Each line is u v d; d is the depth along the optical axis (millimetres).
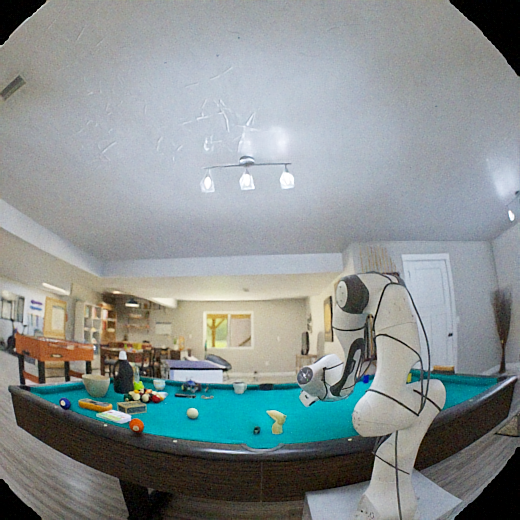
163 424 973
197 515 951
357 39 778
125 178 1902
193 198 2296
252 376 7335
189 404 1388
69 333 5650
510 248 2552
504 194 1717
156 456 664
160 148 1606
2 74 524
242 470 640
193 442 724
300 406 1331
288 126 1448
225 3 647
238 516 972
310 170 1895
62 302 5621
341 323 771
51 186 1819
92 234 2960
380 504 323
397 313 511
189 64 981
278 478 621
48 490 638
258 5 662
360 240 3315
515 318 2323
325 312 4876
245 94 1204
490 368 2549
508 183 1509
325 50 883
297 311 7785
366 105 1201
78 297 6225
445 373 1218
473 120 1018
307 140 1566
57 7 333
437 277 3115
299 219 2741
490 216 2271
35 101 903
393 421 401
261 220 2768
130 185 2009
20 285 6237
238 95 1210
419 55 743
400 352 472
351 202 2348
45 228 2644
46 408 712
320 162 1790
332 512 414
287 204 2429
